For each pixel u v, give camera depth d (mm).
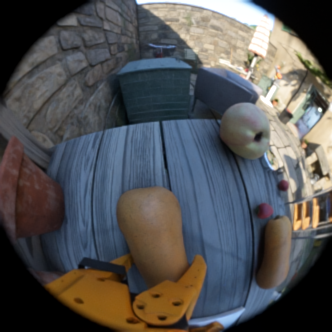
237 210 109
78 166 133
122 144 152
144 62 636
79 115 320
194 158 143
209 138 160
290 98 1394
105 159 140
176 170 135
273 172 133
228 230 98
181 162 140
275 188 118
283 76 1192
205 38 1342
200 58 2029
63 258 51
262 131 86
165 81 625
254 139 100
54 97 152
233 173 133
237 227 98
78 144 154
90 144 153
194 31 1161
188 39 1441
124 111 964
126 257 61
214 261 78
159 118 945
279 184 113
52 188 84
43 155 115
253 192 119
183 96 759
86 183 122
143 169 135
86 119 370
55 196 84
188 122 176
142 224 56
